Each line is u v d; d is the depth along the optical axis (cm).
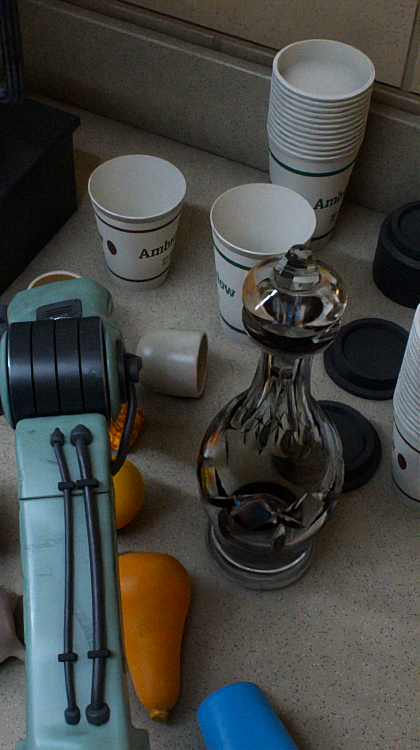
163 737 80.1
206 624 86.0
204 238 114.2
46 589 62.1
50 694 60.3
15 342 66.0
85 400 65.9
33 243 109.8
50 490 63.6
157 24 116.7
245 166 121.9
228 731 75.2
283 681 83.2
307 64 103.6
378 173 114.3
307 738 80.4
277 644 85.1
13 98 93.3
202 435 97.8
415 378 81.5
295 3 107.4
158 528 91.4
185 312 107.3
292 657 84.5
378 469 96.2
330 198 107.3
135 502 88.0
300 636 85.6
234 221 101.1
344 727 81.1
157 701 79.2
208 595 87.6
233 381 102.0
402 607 87.6
